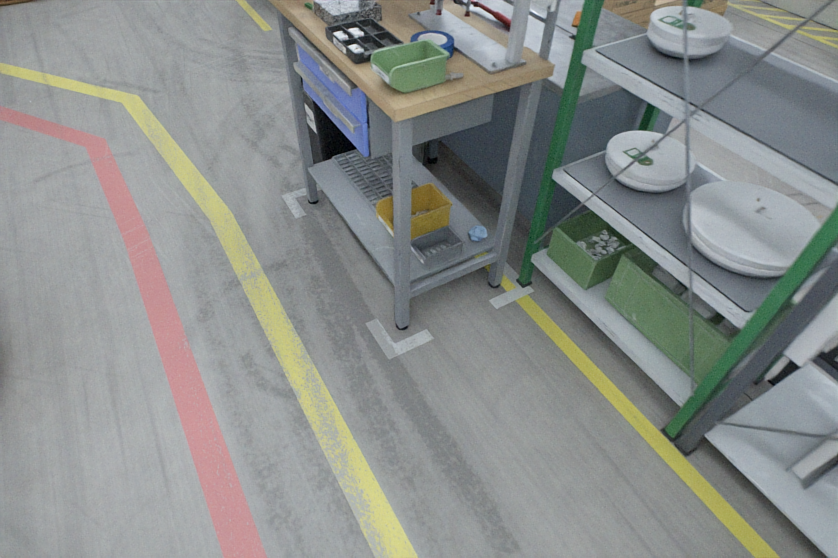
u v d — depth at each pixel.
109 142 2.740
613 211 1.550
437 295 2.061
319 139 2.366
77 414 1.696
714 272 1.382
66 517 1.482
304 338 1.912
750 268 1.316
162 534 1.455
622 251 1.782
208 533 1.459
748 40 3.715
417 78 1.303
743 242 1.335
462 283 2.106
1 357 1.838
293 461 1.601
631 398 1.765
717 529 1.486
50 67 3.287
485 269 2.161
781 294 1.172
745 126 1.154
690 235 1.321
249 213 2.376
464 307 2.022
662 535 1.473
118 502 1.512
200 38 3.603
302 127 2.140
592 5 1.328
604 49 1.406
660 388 1.793
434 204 2.034
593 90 1.631
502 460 1.613
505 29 1.931
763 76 1.314
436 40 1.488
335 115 1.674
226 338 1.907
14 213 2.352
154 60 3.372
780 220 1.396
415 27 1.591
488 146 2.119
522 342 1.915
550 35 1.405
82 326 1.934
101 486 1.542
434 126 1.635
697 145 2.803
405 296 1.815
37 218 2.331
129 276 2.105
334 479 1.566
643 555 1.437
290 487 1.548
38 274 2.105
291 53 1.920
